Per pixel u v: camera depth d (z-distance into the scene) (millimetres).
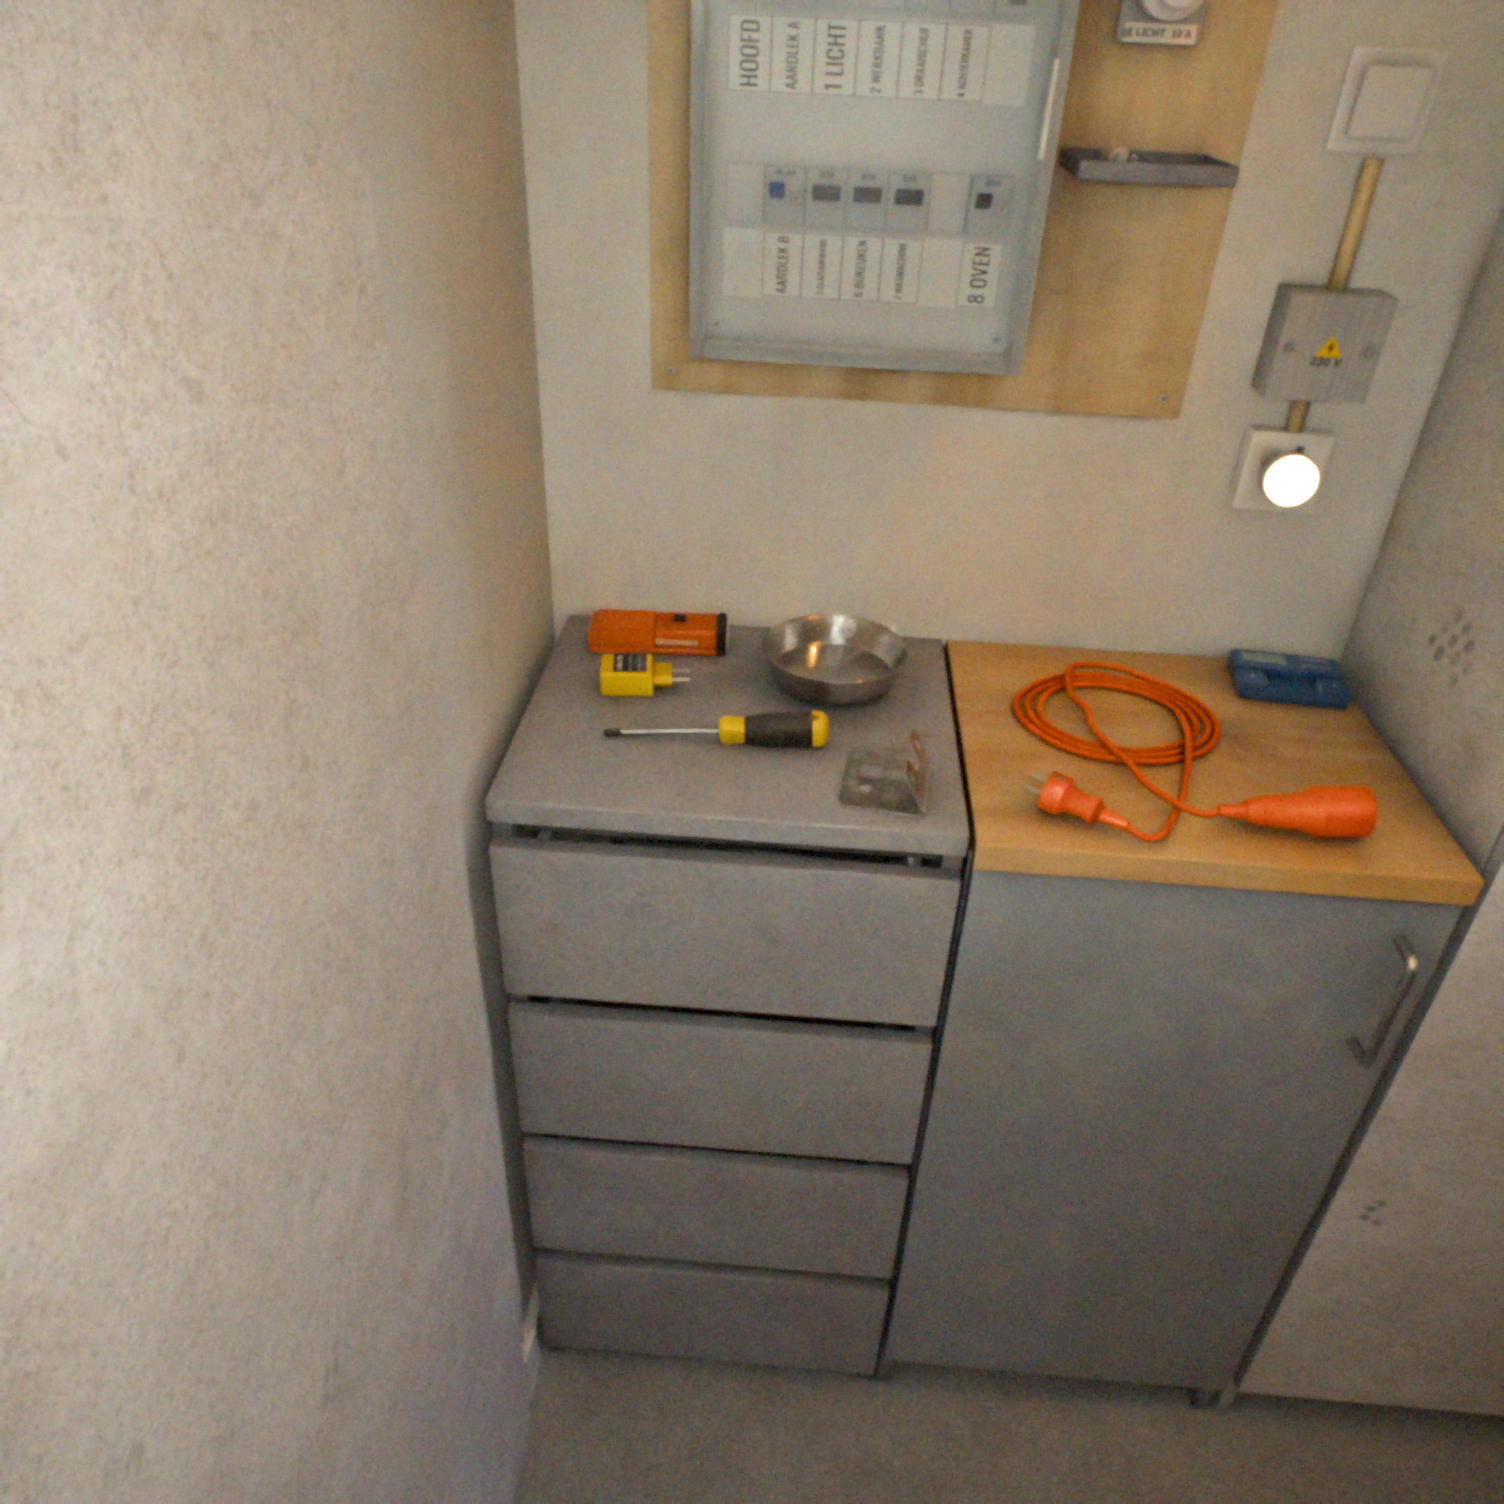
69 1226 451
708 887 1044
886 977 1089
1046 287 1096
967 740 1126
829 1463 1419
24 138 384
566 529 1284
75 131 409
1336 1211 1228
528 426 1168
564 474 1249
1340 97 1006
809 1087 1180
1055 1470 1422
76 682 431
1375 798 1068
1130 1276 1315
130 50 437
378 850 760
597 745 1094
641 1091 1201
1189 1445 1453
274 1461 662
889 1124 1202
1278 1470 1431
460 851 1033
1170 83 999
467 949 990
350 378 662
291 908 633
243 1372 613
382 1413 849
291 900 632
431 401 873
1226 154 1025
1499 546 1002
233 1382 602
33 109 387
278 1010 625
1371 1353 1364
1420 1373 1379
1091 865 991
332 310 631
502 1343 1234
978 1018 1110
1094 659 1277
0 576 387
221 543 530
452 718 981
